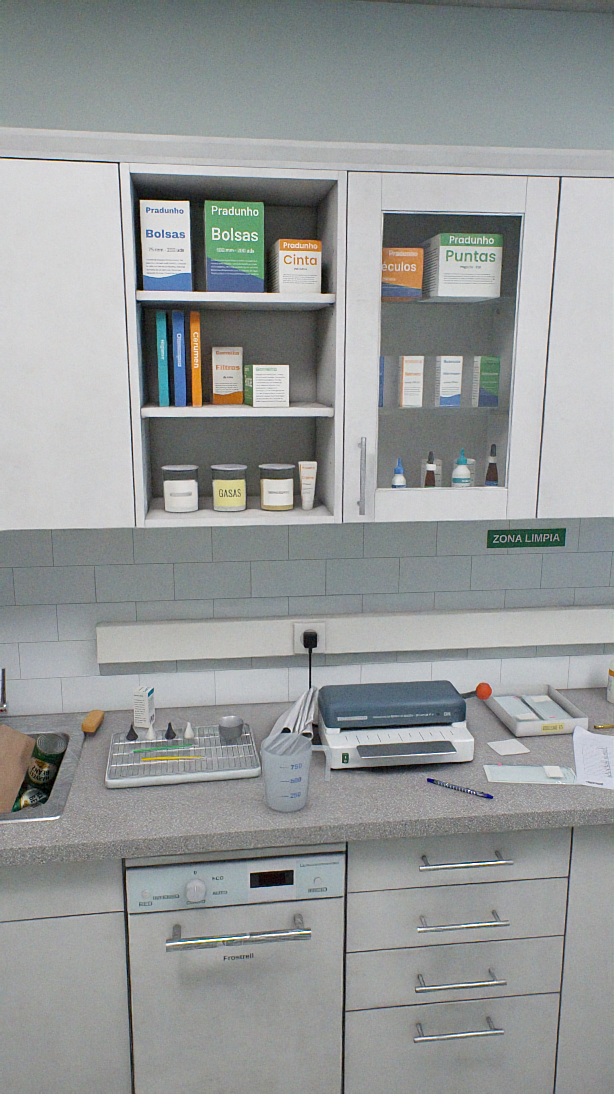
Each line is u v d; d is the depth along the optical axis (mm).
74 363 1671
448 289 1786
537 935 1817
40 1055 1723
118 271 1644
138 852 1608
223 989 1732
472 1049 1860
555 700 2234
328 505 1885
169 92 1886
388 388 2064
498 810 1706
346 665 2239
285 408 1757
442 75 1952
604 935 1839
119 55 1858
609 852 1794
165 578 2122
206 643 2129
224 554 2128
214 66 1886
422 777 1838
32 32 1827
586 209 1734
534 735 2045
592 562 2265
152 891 1656
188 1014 1734
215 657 2140
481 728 2086
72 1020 1715
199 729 2036
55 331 1653
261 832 1633
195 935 1696
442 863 1747
